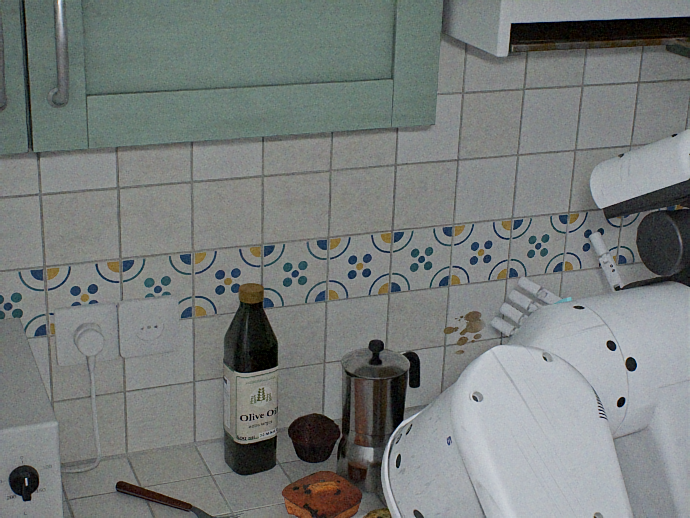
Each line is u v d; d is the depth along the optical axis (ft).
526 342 2.663
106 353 5.456
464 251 6.028
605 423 2.511
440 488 2.526
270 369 5.431
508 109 5.839
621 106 6.081
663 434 2.789
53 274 5.261
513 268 6.177
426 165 5.776
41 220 5.168
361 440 5.411
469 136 5.810
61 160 5.101
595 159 6.134
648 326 2.755
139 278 5.421
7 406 4.383
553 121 5.960
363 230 5.770
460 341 6.209
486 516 2.367
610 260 4.791
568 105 5.961
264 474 5.602
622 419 2.717
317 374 5.954
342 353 5.966
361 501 5.418
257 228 5.555
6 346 4.845
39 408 4.378
